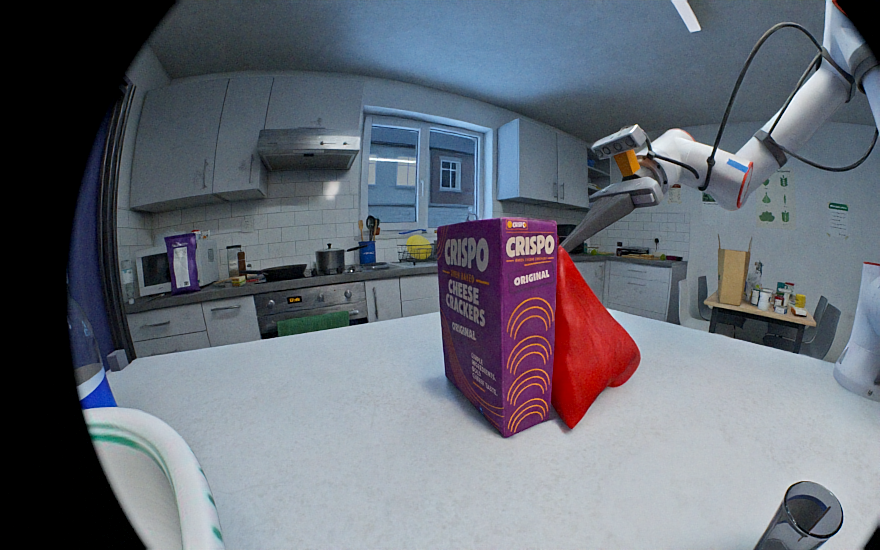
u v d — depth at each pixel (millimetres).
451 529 150
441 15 1012
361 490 173
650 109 2026
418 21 1036
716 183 320
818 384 244
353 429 250
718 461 183
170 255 657
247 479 141
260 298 982
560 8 960
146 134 466
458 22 1090
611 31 1092
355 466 198
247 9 483
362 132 1734
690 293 2516
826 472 109
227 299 867
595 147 373
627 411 292
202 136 744
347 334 541
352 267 1311
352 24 931
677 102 1771
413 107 1814
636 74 1510
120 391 134
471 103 2117
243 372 318
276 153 1027
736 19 644
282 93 991
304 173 1432
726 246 2139
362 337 529
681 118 2050
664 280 2218
